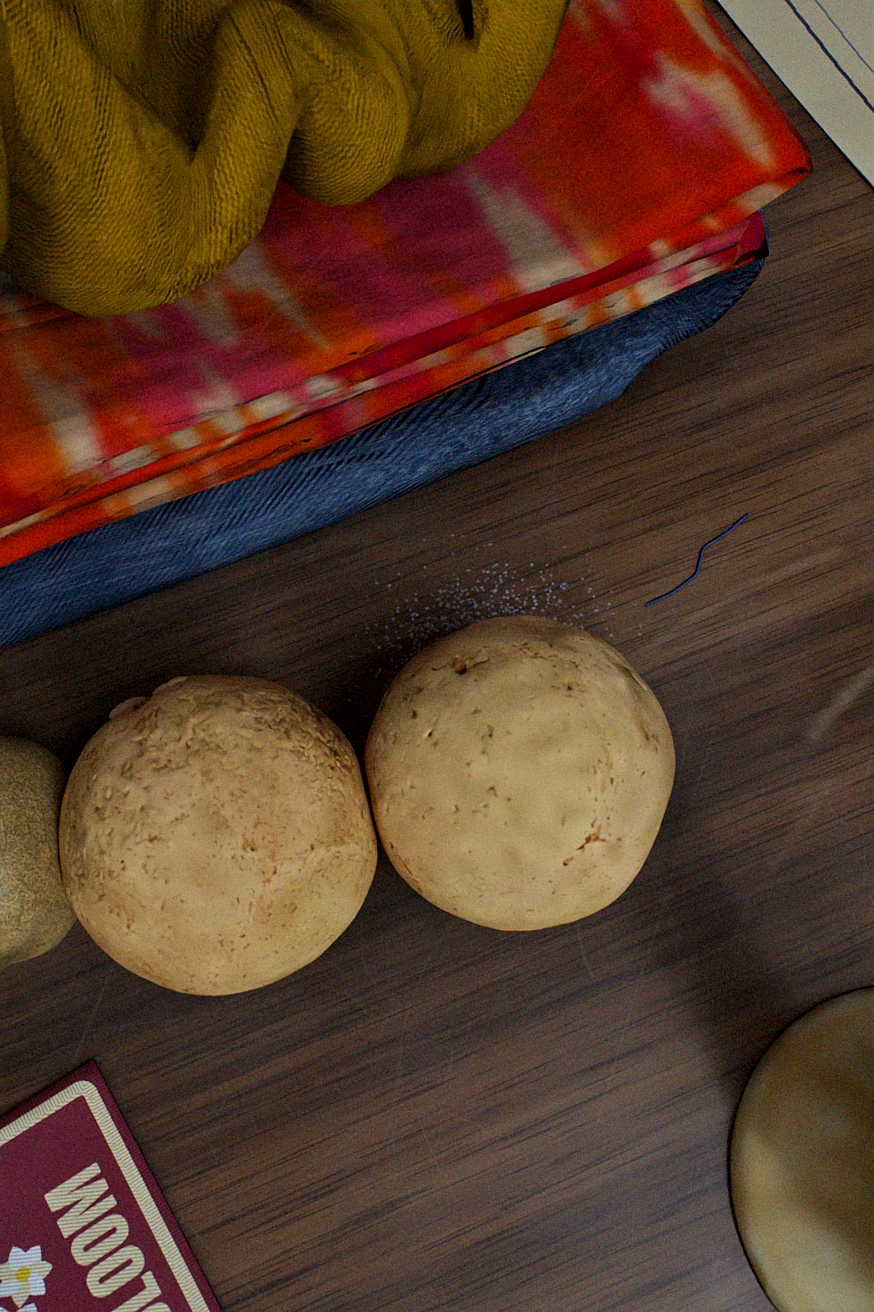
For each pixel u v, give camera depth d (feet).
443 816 0.676
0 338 0.784
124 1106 0.795
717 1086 0.800
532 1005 0.817
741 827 0.859
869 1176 0.679
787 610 0.914
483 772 0.663
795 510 0.943
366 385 0.801
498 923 0.720
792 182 0.808
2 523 0.757
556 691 0.676
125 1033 0.810
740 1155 0.773
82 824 0.676
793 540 0.934
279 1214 0.774
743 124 0.801
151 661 0.899
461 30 0.682
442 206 0.836
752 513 0.942
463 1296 0.758
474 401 0.899
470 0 0.702
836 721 0.885
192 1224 0.771
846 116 1.070
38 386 0.763
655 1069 0.804
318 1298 0.758
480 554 0.929
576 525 0.938
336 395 0.797
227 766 0.662
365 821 0.717
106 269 0.655
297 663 0.899
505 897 0.688
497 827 0.664
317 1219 0.773
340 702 0.889
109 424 0.751
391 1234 0.770
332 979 0.823
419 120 0.699
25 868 0.714
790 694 0.892
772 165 0.784
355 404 0.827
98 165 0.630
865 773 0.872
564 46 0.853
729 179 0.787
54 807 0.752
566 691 0.678
